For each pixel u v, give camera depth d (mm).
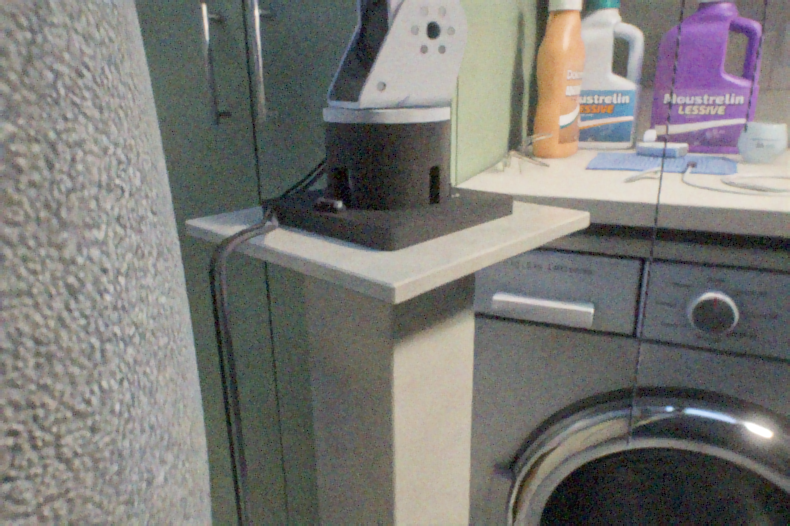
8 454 116
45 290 121
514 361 779
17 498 117
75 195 127
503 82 927
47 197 121
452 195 457
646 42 1143
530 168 867
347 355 455
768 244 643
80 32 130
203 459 180
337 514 520
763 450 639
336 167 421
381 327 419
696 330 653
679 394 712
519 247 393
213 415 1046
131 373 143
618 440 701
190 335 183
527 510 782
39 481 121
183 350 172
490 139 892
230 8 796
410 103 406
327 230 402
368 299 421
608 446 710
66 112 125
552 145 953
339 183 428
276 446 1004
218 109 852
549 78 927
